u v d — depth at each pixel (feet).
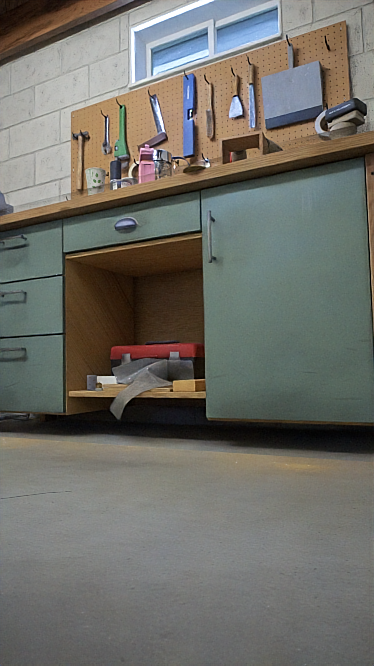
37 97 9.031
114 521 2.740
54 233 6.235
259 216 4.942
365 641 1.490
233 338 5.012
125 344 7.303
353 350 4.452
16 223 6.409
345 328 4.495
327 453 4.705
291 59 6.570
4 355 6.553
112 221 5.810
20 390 6.383
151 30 8.144
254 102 6.903
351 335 4.467
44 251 6.301
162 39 8.331
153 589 1.883
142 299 7.639
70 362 6.188
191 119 7.213
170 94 7.572
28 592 1.873
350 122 4.850
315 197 4.683
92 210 5.956
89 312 6.577
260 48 6.899
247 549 2.278
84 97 8.491
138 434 6.353
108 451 5.084
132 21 8.084
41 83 9.027
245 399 4.919
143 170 5.543
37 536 2.511
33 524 2.709
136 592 1.860
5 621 1.655
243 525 2.626
